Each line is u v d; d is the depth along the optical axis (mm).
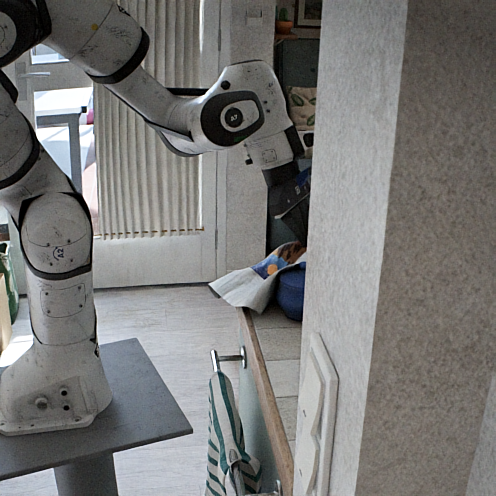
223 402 1233
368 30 478
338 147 585
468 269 518
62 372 1223
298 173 1239
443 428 599
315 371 673
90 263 1083
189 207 3147
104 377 1307
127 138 2900
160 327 3046
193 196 3107
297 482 880
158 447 2414
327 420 665
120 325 3044
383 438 592
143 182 3038
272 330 1227
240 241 3248
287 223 1271
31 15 878
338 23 550
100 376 1287
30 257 1039
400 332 537
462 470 631
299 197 1274
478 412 597
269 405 1054
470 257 512
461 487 642
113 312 3132
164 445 2424
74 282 1128
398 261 503
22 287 3195
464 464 627
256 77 1134
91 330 1229
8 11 842
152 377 1395
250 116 1129
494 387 576
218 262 3339
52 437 1230
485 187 483
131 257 3235
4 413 1242
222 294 1337
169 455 2385
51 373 1218
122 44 976
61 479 1372
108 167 2960
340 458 660
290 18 3764
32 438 1224
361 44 497
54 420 1253
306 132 1209
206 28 2714
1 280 2762
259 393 1132
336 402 656
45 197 1076
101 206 3042
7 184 1022
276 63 3746
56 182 1108
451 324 542
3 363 2756
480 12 410
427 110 444
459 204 487
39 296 1141
